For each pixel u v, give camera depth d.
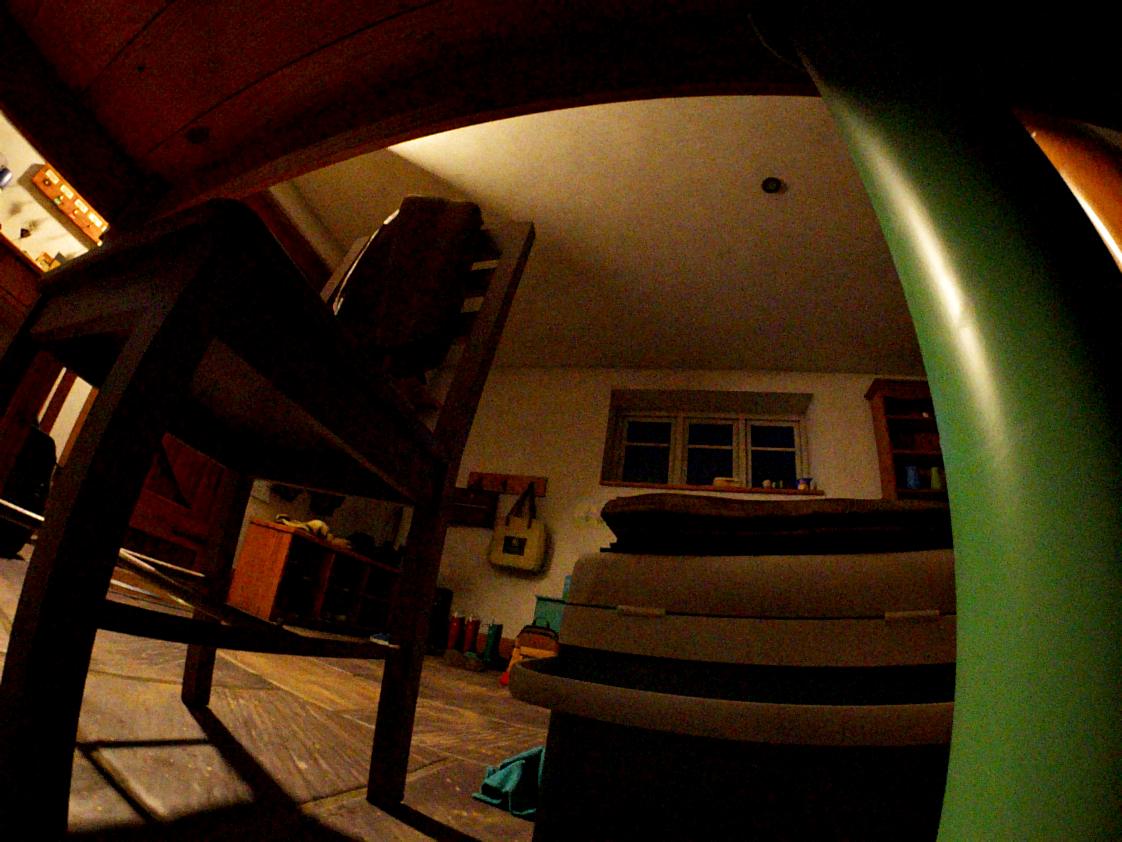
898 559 0.280
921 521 0.314
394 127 0.356
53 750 0.108
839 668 0.264
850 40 0.070
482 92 0.320
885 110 0.059
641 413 3.669
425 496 0.534
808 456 3.156
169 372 0.201
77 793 0.183
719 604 0.326
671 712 0.252
